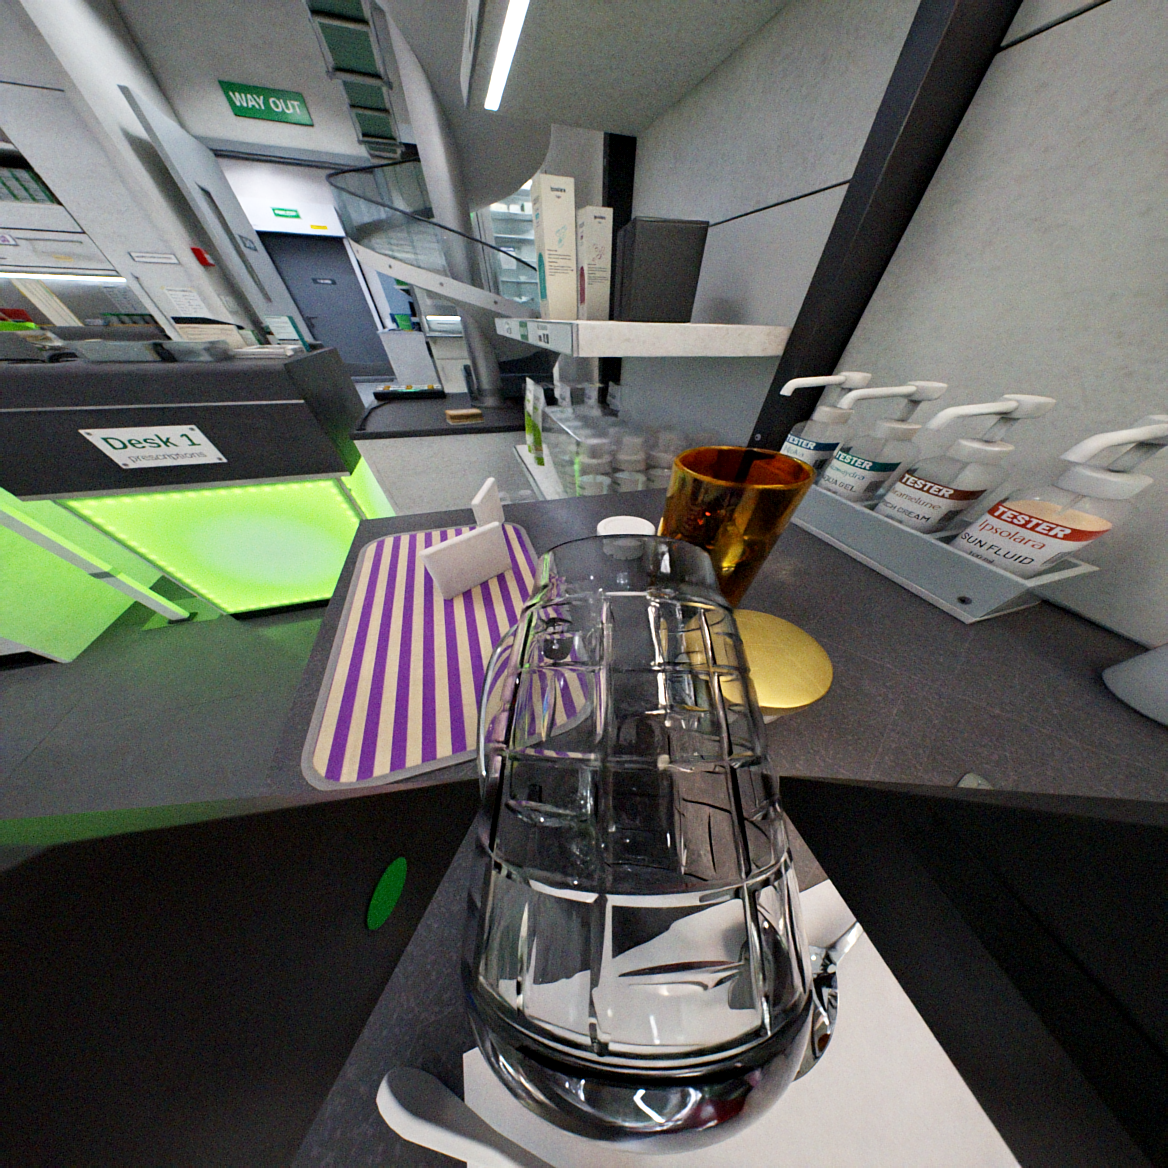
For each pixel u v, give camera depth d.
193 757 0.899
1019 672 0.204
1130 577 0.223
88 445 0.780
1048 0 0.197
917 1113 0.089
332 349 1.139
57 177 1.713
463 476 1.066
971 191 0.242
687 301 0.423
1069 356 0.222
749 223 0.407
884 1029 0.099
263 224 4.506
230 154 2.364
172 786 0.844
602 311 0.562
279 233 4.743
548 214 0.389
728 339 0.336
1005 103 0.219
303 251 5.017
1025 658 0.213
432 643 0.210
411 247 0.876
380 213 4.858
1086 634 0.231
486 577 0.256
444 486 1.073
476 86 0.437
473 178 0.819
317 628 1.274
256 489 0.958
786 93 0.334
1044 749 0.167
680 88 0.432
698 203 0.470
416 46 0.625
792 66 0.324
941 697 0.189
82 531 1.264
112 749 0.911
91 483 0.835
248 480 0.925
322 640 0.213
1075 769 0.160
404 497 1.064
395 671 0.193
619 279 0.441
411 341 4.364
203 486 0.905
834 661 0.208
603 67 0.399
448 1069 0.093
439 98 0.693
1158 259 0.187
